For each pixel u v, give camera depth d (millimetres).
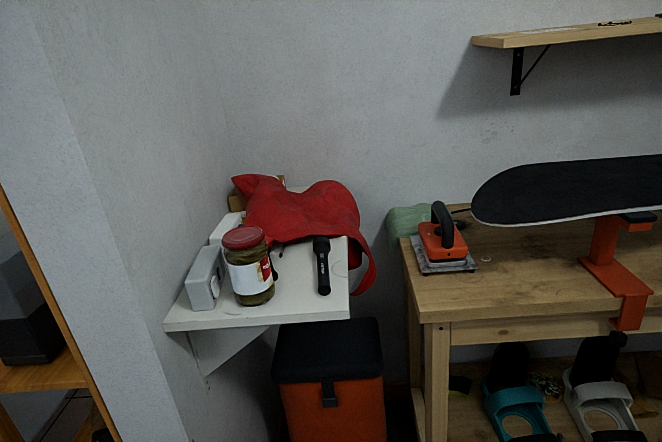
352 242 951
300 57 1066
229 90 1103
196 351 801
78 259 578
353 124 1138
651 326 841
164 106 759
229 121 1139
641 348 1468
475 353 1487
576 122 1129
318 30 1038
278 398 1488
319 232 873
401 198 1232
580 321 838
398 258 1321
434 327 848
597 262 858
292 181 1212
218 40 1051
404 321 1429
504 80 1084
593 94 1097
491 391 1357
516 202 860
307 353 1042
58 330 907
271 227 868
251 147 1170
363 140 1157
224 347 799
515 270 889
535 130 1140
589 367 1295
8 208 550
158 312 673
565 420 1237
